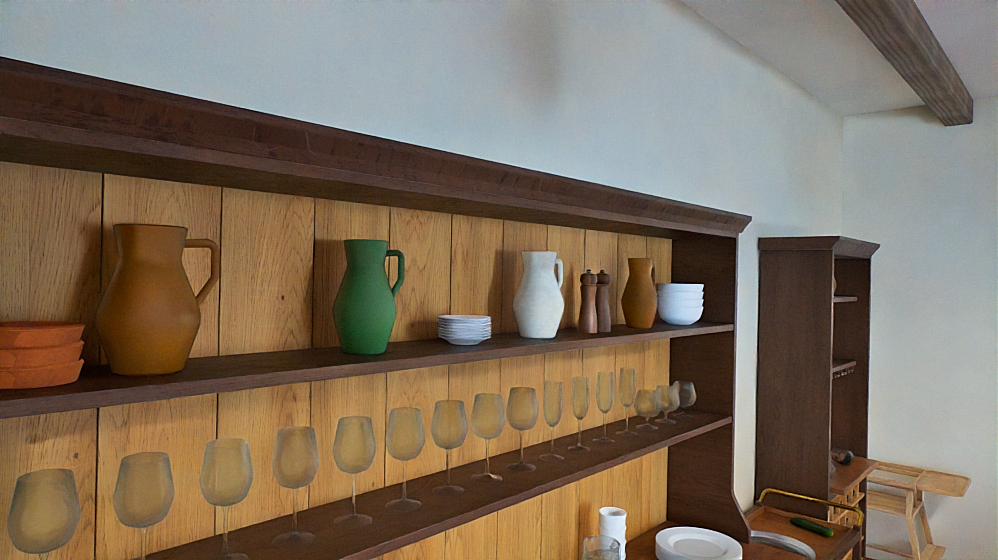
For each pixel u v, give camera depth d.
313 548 1.148
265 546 1.152
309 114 1.361
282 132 0.985
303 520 1.276
